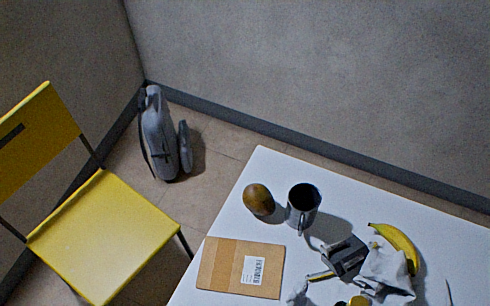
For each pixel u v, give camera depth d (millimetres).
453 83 1294
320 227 959
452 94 1329
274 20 1394
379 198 975
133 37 1784
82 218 1327
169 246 1785
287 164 1026
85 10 1477
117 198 1344
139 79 1955
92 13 1513
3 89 1306
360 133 1662
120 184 1362
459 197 1717
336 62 1425
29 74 1372
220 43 1590
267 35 1459
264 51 1526
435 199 1774
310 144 1859
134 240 1286
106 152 1957
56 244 1300
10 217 1567
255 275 924
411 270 882
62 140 1205
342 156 1830
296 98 1657
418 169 1687
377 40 1287
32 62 1363
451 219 943
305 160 1890
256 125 1918
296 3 1304
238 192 1008
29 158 1157
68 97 1580
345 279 910
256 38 1492
